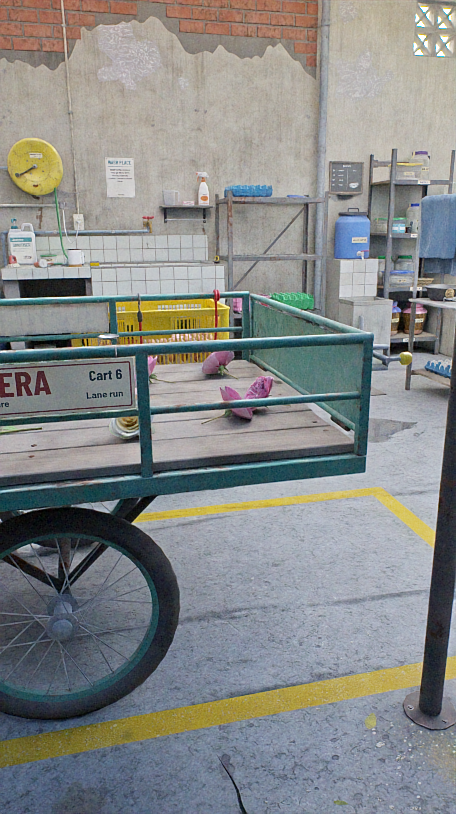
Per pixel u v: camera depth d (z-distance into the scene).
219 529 2.184
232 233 4.458
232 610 1.716
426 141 5.097
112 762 1.227
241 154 4.770
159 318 2.307
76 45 4.301
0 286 4.611
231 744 1.268
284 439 1.289
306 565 1.944
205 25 4.459
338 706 1.366
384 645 1.566
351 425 1.318
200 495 2.467
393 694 1.400
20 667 1.498
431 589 1.263
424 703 1.331
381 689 1.415
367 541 2.090
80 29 4.280
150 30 4.386
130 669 1.339
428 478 2.616
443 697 1.383
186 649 1.557
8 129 4.341
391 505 2.361
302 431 1.340
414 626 1.640
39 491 1.110
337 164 4.961
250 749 1.255
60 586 1.352
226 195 4.669
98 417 1.103
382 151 5.031
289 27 4.601
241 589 1.816
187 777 1.192
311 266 5.153
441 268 3.636
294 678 1.453
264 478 1.213
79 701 1.325
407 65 4.889
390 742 1.269
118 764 1.222
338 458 1.244
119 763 1.224
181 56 4.480
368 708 1.360
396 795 1.150
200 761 1.227
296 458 1.242
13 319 1.897
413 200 5.211
